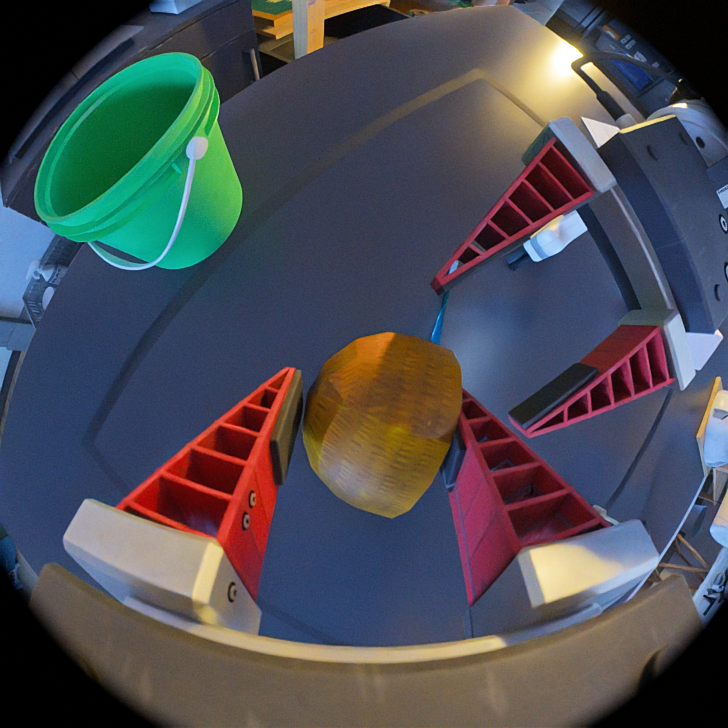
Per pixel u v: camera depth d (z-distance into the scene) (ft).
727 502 0.954
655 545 1.468
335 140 1.117
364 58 1.118
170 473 0.167
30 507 0.903
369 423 0.240
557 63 1.291
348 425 0.247
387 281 1.156
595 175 0.231
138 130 0.665
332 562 1.150
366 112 1.130
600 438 1.309
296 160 1.100
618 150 0.210
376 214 1.146
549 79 1.271
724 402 1.339
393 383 0.245
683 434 1.449
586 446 1.296
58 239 2.576
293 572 1.130
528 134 1.236
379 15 2.369
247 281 1.091
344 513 1.152
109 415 1.017
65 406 0.975
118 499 1.020
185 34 0.887
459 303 1.193
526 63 1.249
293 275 1.113
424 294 1.175
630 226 0.257
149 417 1.046
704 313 0.210
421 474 0.242
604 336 1.299
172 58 0.423
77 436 0.987
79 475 0.985
